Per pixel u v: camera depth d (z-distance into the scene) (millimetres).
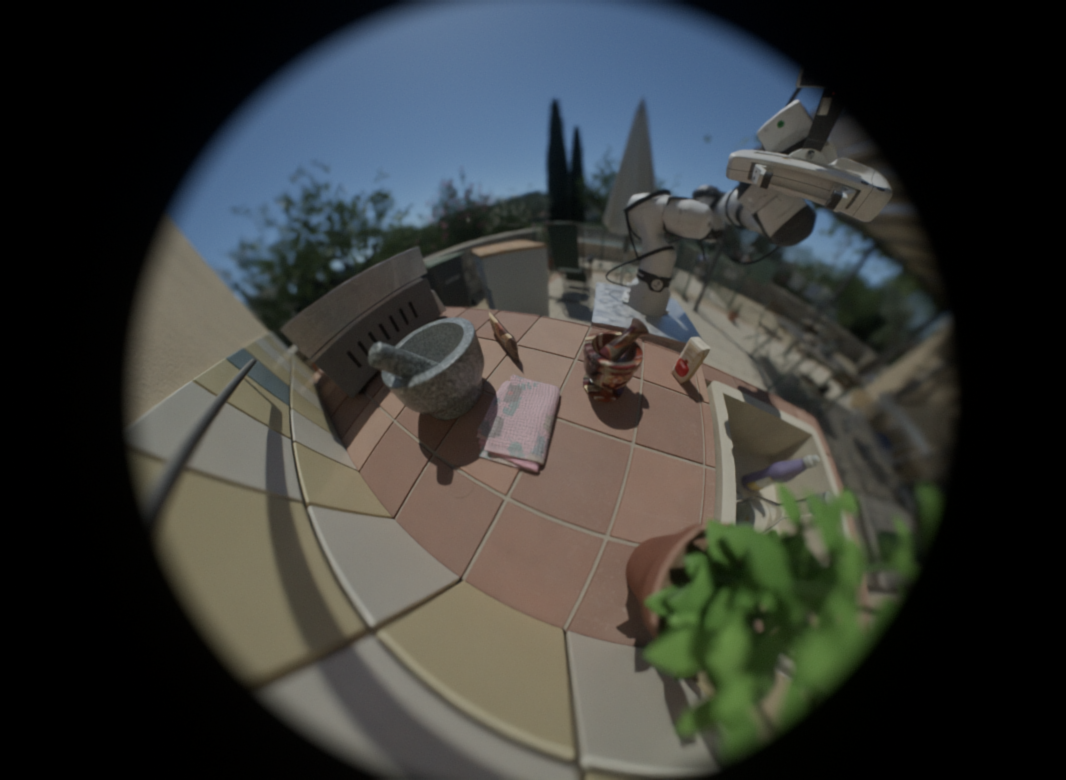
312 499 89
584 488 237
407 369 207
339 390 405
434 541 188
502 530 205
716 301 2965
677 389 333
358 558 80
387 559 107
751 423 303
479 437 287
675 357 396
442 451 281
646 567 112
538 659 61
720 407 281
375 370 398
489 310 584
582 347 429
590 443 280
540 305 1880
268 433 82
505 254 1309
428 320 525
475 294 2974
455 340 327
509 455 258
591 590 146
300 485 89
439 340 325
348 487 169
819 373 1379
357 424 318
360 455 268
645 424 292
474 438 295
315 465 135
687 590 57
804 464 147
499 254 1288
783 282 3228
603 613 122
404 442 290
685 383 342
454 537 195
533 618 122
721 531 76
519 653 64
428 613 73
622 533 191
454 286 1805
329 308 223
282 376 197
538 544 192
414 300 443
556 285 2922
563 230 1622
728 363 1591
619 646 84
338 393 396
